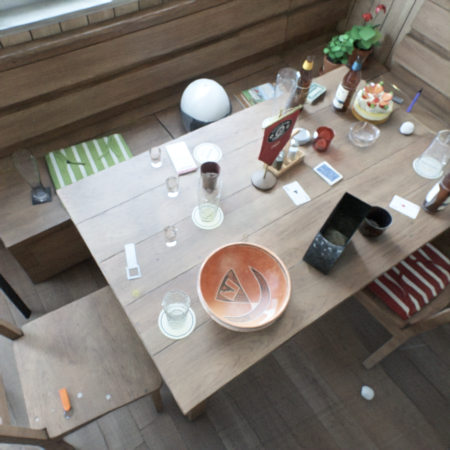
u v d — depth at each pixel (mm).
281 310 1095
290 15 2194
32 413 1284
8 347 1838
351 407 1774
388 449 1696
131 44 1771
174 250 1303
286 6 2130
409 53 2158
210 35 1973
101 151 1851
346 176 1517
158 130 1989
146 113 2051
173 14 1799
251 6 2004
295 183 1483
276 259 1193
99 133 1956
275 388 1798
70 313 1465
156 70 1924
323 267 1260
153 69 1912
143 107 2074
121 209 1380
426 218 1427
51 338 1413
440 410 1792
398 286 1548
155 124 2011
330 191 1472
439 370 1885
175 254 1295
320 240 1230
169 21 1805
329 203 1442
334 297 1241
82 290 2004
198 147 1557
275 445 1678
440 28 2001
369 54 2432
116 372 1361
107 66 1772
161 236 1329
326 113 1705
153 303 1200
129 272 1251
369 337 1950
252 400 1765
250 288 1231
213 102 1814
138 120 2020
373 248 1347
